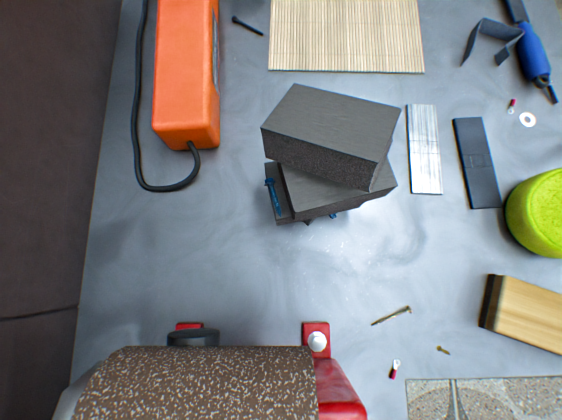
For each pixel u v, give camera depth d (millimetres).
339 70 409
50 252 303
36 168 286
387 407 319
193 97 332
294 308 343
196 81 337
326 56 414
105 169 383
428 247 357
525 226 328
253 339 335
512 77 408
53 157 308
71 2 334
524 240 338
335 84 408
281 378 125
